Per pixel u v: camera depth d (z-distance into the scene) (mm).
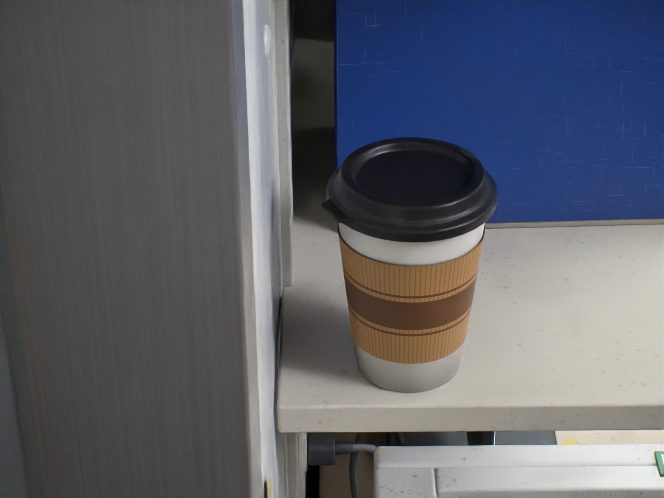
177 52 460
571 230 1025
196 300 505
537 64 966
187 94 467
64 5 452
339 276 982
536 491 1308
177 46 459
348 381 892
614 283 973
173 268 499
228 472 543
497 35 955
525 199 1017
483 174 837
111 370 520
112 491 547
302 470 1376
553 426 880
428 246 819
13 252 496
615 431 1677
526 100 979
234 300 505
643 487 1307
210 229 491
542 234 1021
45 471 542
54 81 464
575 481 1314
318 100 1182
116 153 477
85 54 460
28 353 516
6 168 480
